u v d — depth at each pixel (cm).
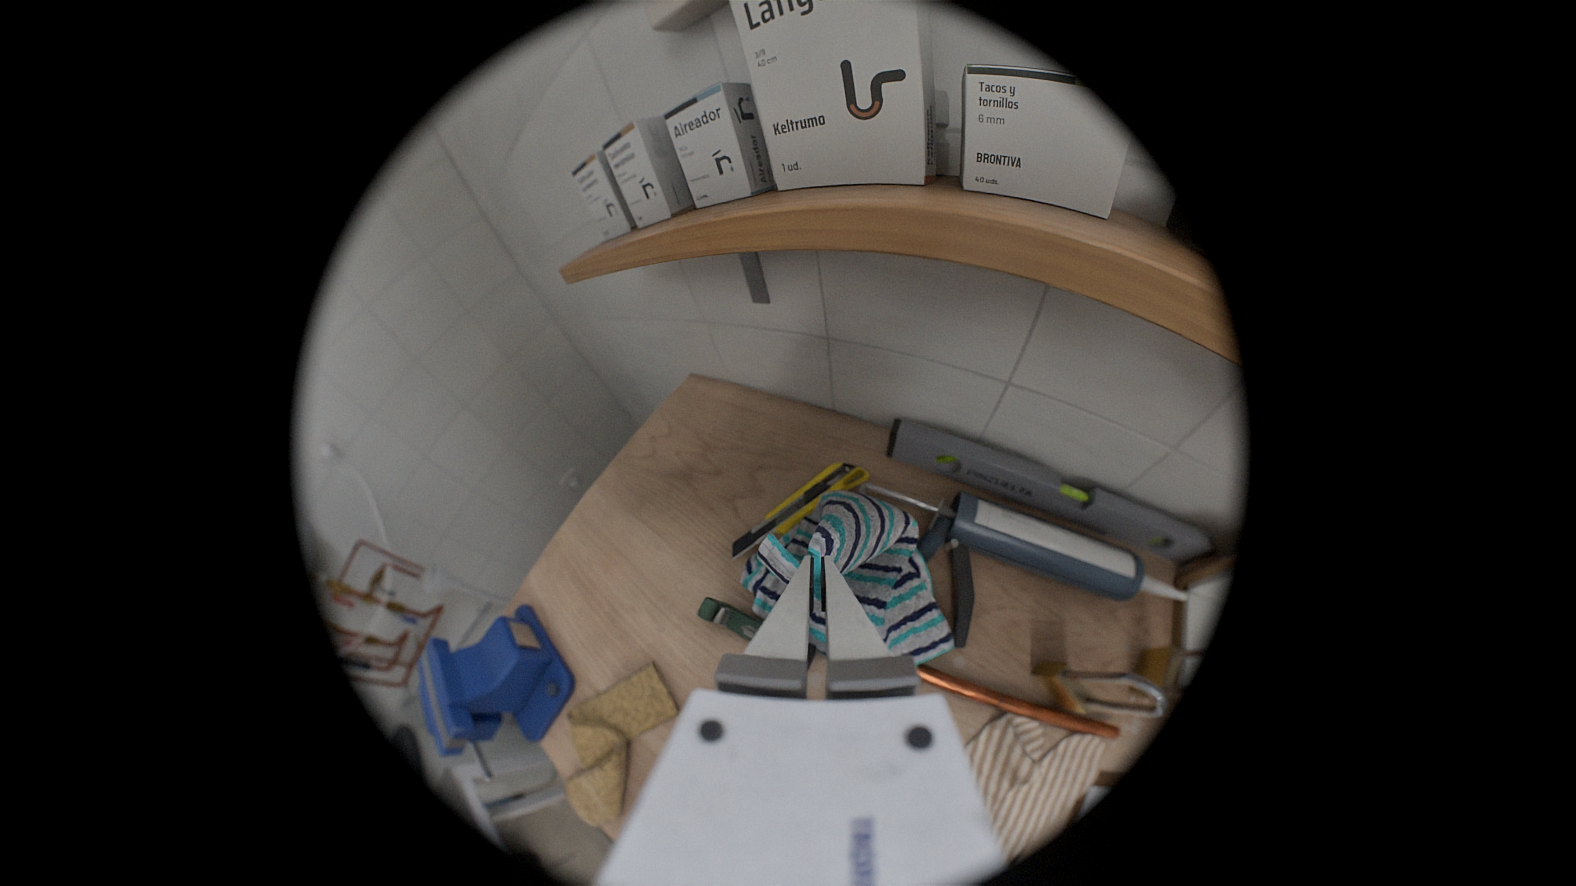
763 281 29.0
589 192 18.1
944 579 24.6
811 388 40.1
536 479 86.8
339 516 29.5
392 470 43.1
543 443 86.1
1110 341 13.0
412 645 47.2
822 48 6.1
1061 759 10.5
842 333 29.7
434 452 53.9
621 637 27.9
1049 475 22.3
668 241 13.9
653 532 35.6
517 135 21.4
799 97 8.6
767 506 34.3
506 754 54.6
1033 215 5.8
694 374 53.9
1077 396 17.9
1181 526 13.3
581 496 105.7
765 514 33.8
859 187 10.8
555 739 20.5
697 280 34.1
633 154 13.7
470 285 49.8
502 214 40.7
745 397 46.5
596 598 31.5
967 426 29.1
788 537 30.1
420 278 37.4
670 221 16.2
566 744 20.1
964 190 8.6
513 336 66.3
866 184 11.2
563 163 24.6
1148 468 15.8
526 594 33.5
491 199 37.5
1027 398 21.7
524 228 41.8
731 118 10.6
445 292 44.6
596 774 16.3
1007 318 18.0
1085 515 20.9
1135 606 15.0
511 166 27.3
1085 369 15.9
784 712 5.3
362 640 26.4
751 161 13.2
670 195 16.6
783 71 7.6
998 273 15.9
